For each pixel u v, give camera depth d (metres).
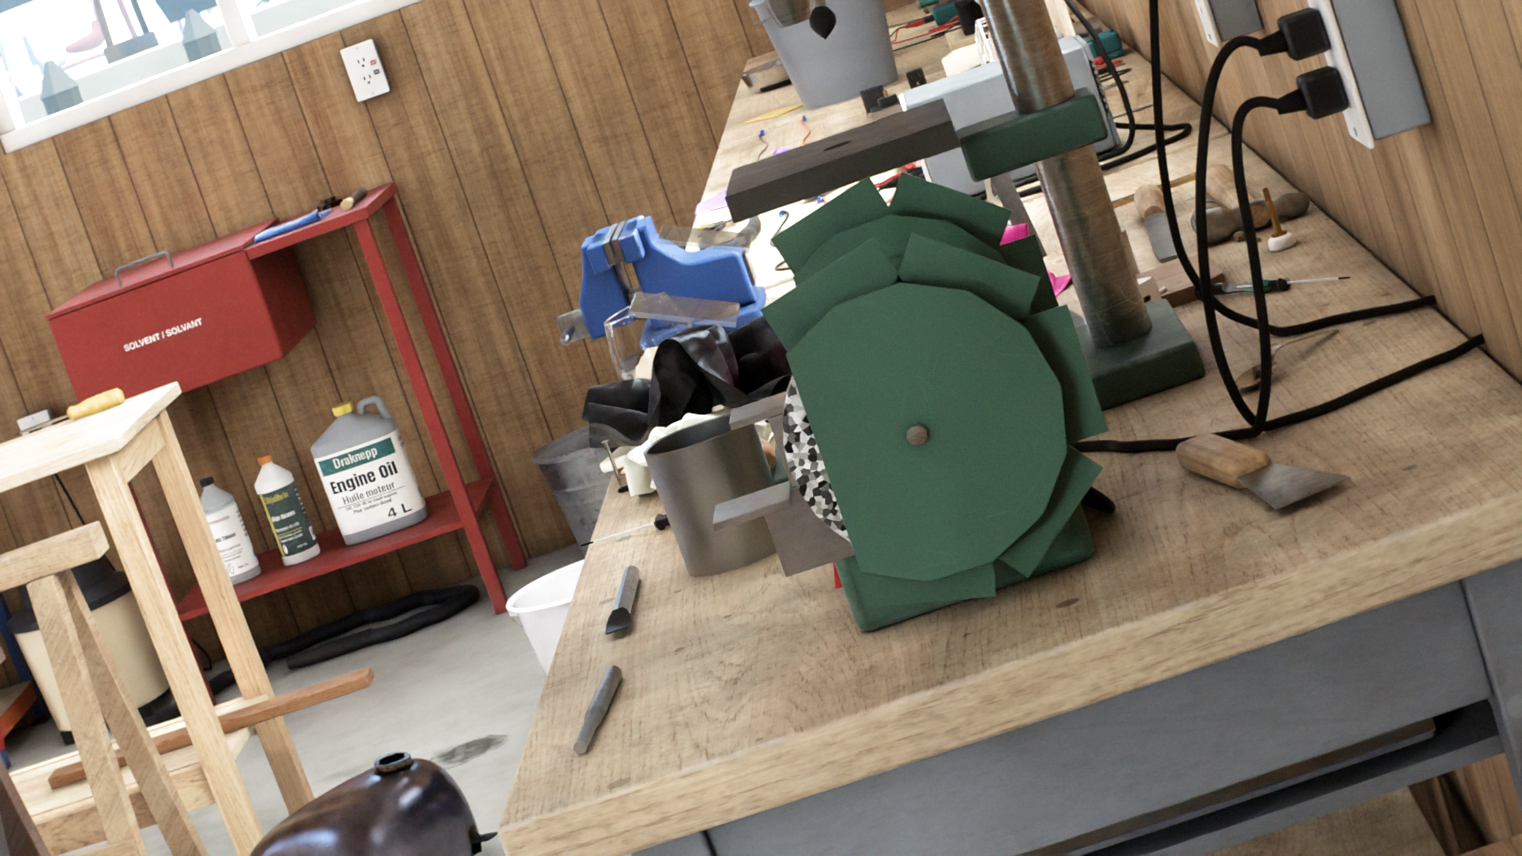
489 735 5.739
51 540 4.766
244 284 6.571
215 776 5.178
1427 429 1.906
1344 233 2.607
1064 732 1.804
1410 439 1.898
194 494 5.516
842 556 1.838
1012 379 1.769
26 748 7.014
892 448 1.778
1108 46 4.444
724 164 4.851
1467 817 3.232
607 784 1.776
